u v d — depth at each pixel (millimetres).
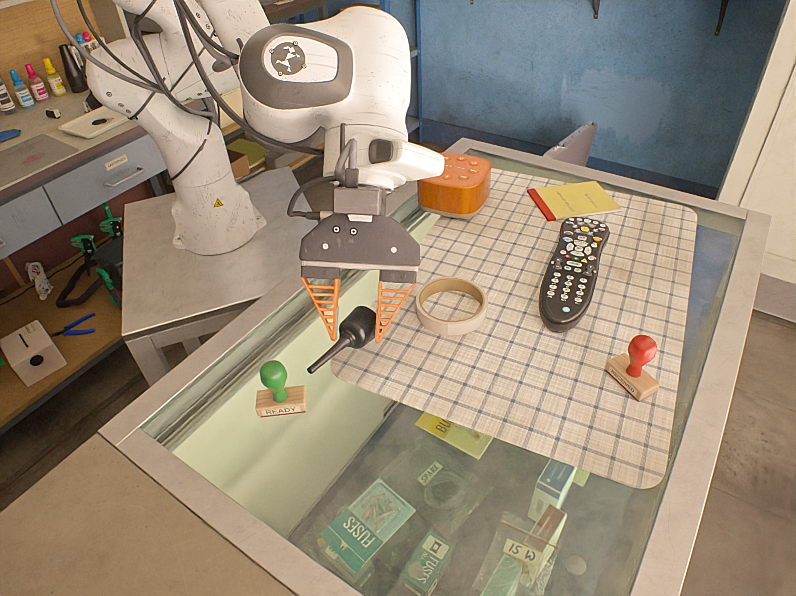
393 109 534
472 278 702
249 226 1040
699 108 2175
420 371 586
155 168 1605
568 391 555
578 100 2456
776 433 1523
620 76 2286
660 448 497
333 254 546
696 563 1264
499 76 2612
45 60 1652
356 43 520
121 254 1782
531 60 2473
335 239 546
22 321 1772
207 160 911
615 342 604
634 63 2222
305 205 1130
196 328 906
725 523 1333
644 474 478
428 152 502
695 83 2129
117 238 1858
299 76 493
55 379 1563
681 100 2198
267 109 512
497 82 2637
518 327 630
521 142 2757
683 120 2240
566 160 2243
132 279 967
